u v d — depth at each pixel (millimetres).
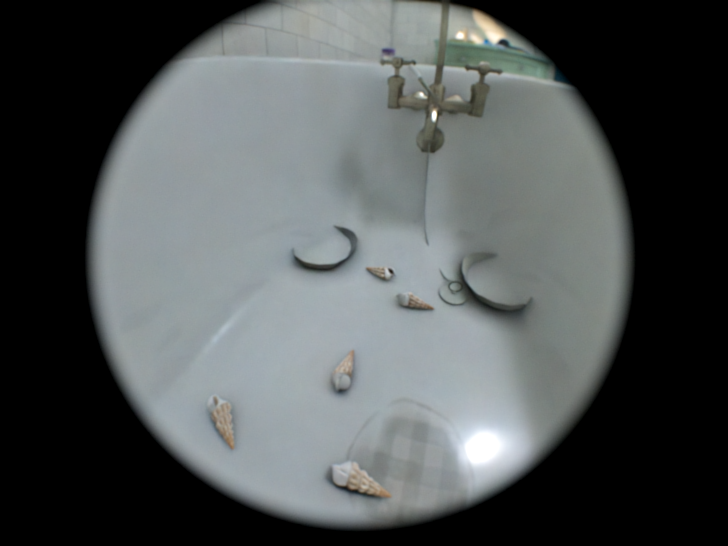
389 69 528
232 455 245
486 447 258
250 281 438
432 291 475
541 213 440
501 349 368
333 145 564
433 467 245
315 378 332
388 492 220
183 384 300
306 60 444
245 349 360
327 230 601
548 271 403
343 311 431
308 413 293
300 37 611
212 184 352
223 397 300
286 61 410
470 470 238
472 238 583
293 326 401
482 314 428
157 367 282
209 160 338
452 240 601
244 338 374
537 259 435
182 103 276
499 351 366
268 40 501
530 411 286
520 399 301
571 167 372
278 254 497
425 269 528
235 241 408
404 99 490
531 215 464
